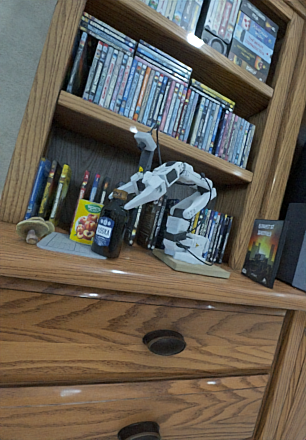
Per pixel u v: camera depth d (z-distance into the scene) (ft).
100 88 1.829
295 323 1.839
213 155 2.199
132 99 1.964
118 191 1.301
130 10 1.807
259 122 2.775
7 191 1.561
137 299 1.293
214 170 2.530
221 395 1.592
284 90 2.472
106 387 1.286
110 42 1.828
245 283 1.658
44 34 2.346
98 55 1.797
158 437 1.322
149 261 1.553
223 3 2.177
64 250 1.178
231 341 1.581
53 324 1.114
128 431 1.293
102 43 1.802
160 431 1.417
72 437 1.200
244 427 1.718
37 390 1.143
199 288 1.300
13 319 1.044
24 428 1.100
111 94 1.858
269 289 1.663
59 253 1.124
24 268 0.944
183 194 3.084
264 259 1.840
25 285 1.067
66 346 1.148
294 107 2.420
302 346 1.944
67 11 1.602
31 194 1.665
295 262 2.229
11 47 2.246
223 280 1.556
